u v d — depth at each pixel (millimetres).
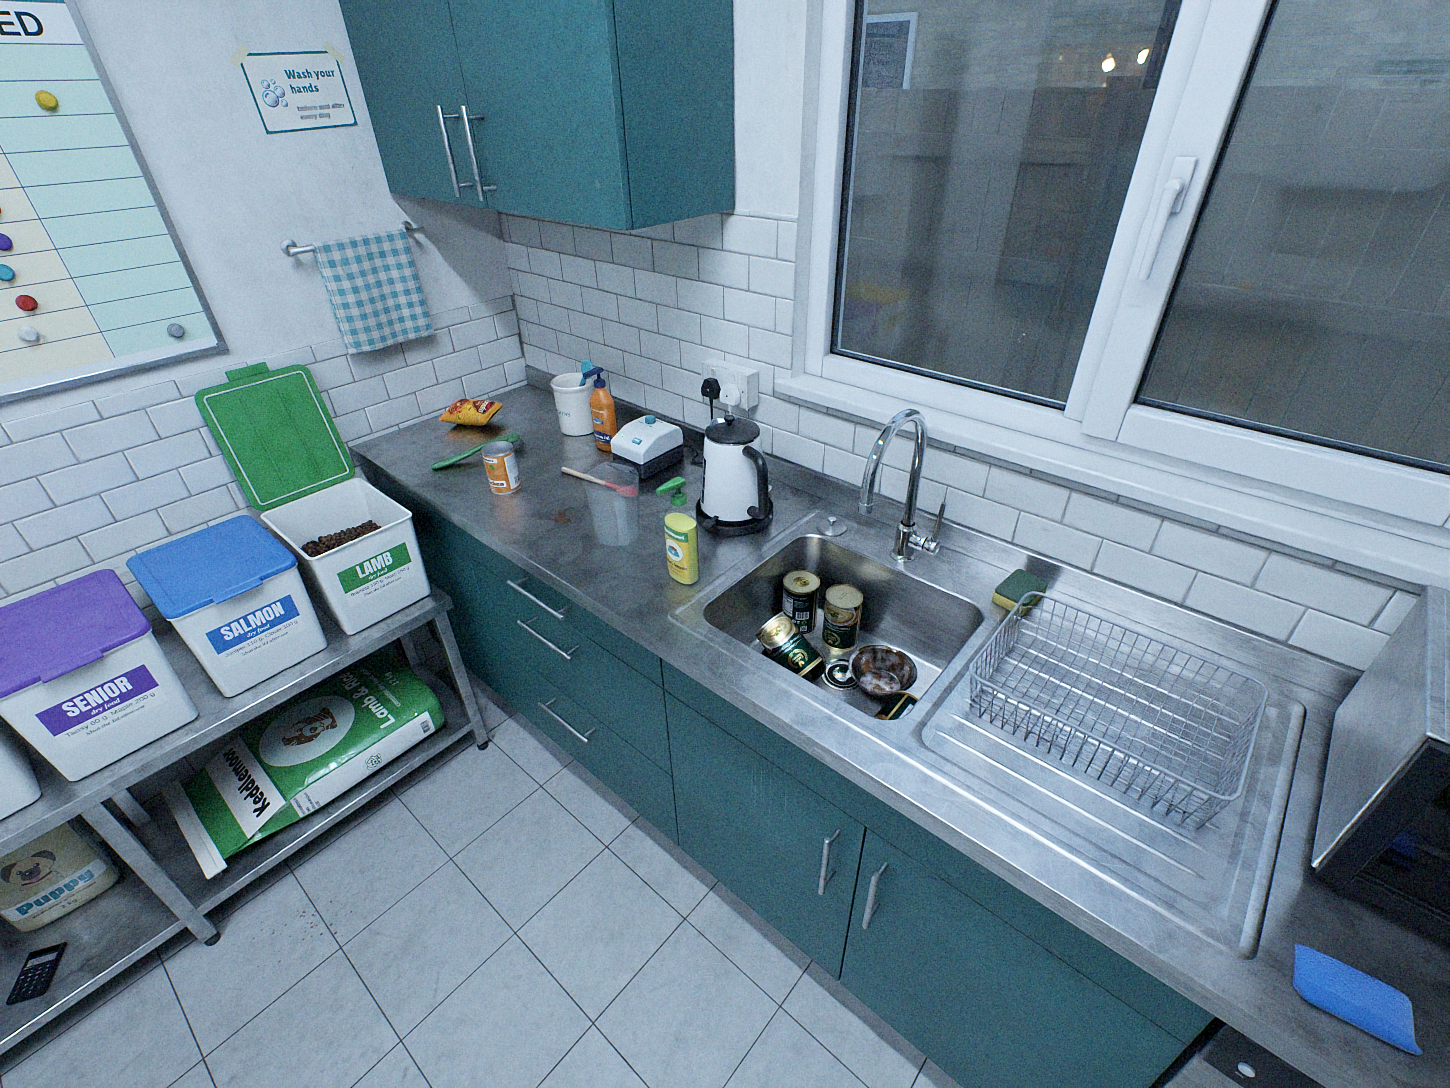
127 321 1445
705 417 1787
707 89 1268
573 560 1436
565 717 1828
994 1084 1210
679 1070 1446
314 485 1767
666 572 1396
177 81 1382
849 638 1447
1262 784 958
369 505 1859
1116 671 1144
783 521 1547
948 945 1113
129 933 1564
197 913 1610
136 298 1443
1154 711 1078
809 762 1144
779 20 1207
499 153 1382
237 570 1474
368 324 1760
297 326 1704
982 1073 1220
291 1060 1473
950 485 1391
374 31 1477
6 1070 1466
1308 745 1015
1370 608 1010
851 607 1396
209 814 1742
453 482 1724
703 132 1297
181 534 1671
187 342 1536
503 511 1604
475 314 2046
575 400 1871
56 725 1274
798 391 1511
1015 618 1174
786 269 1421
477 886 1784
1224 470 1083
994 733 1048
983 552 1396
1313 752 1004
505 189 1421
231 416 1617
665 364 1801
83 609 1372
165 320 1492
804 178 1327
